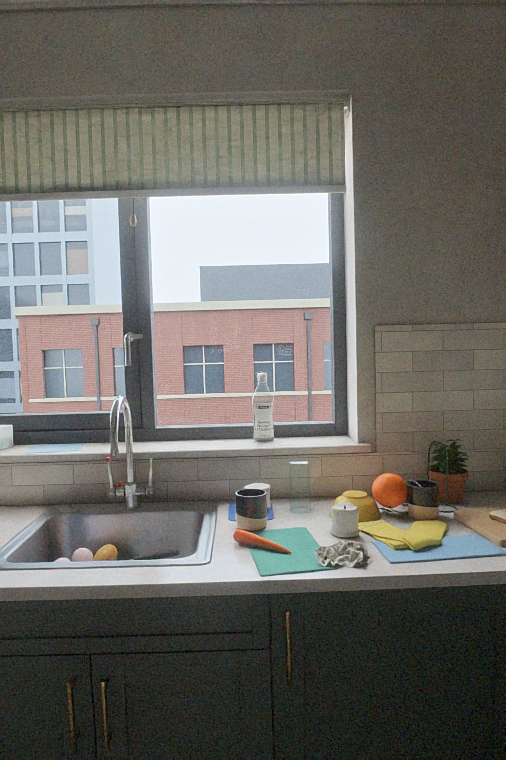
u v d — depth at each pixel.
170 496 1.738
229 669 1.184
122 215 1.856
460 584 1.139
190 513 1.626
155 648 1.178
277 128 1.695
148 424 1.891
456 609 1.184
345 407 1.899
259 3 1.649
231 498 1.742
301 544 1.324
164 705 1.195
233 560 1.242
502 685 1.198
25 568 1.214
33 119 1.680
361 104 1.678
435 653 1.198
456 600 1.183
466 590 1.182
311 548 1.297
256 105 1.691
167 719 1.197
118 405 1.498
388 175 1.694
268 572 1.167
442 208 1.703
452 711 1.208
